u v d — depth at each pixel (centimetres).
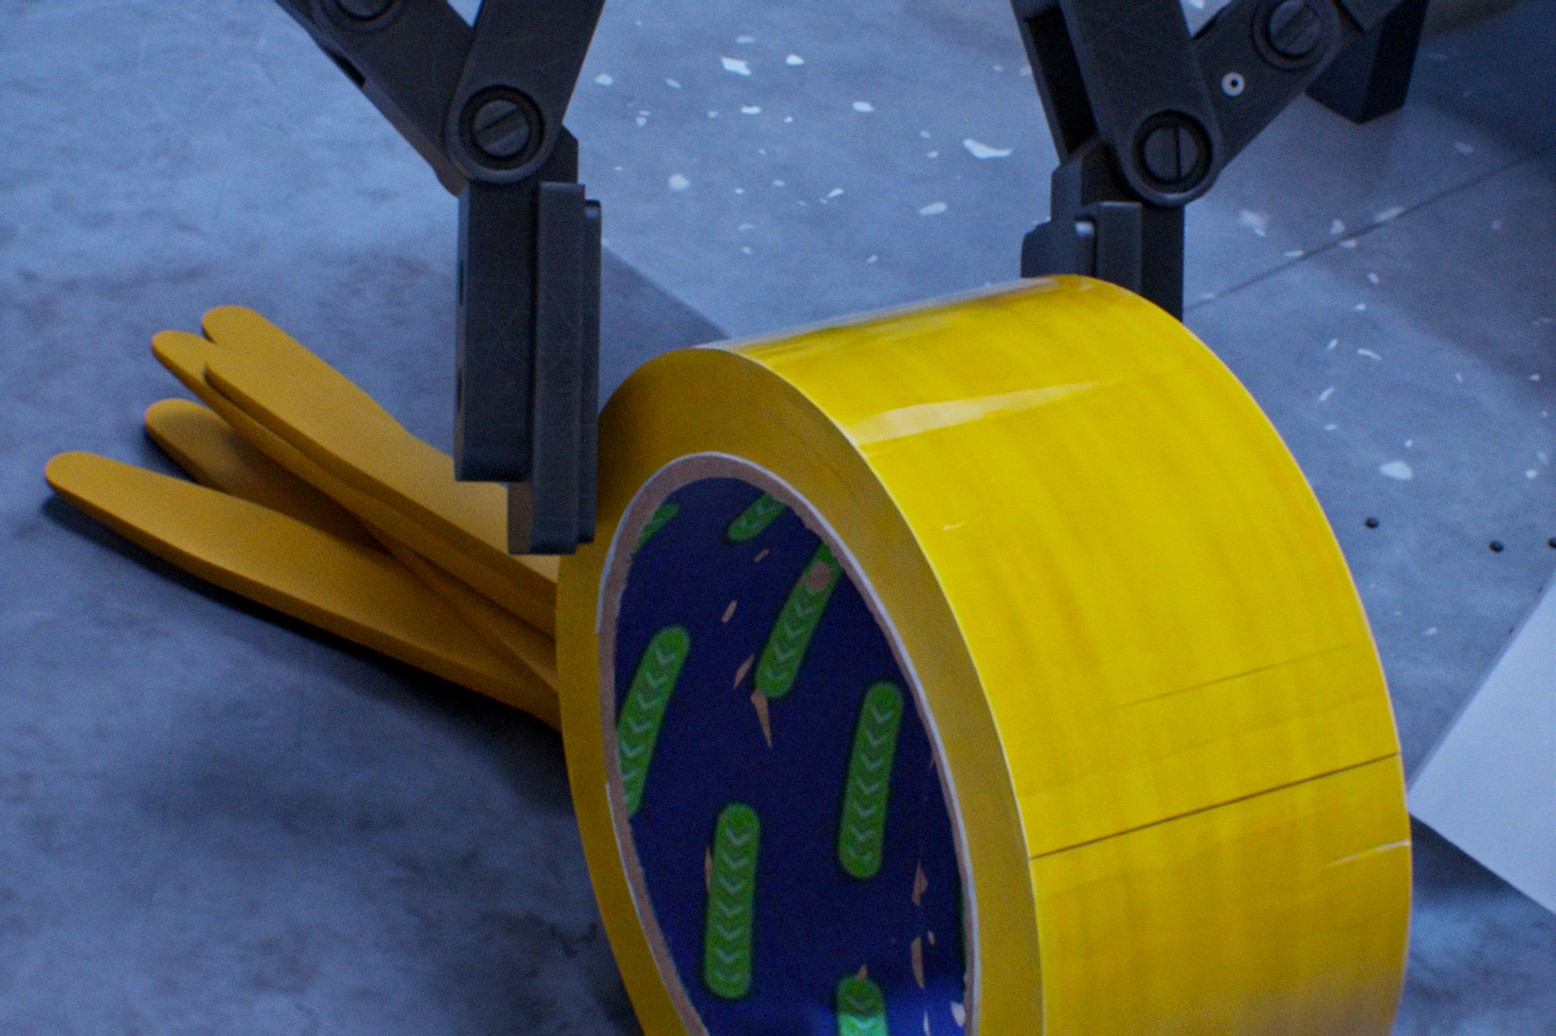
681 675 46.7
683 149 232.6
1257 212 235.0
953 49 246.4
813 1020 46.4
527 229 44.3
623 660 46.2
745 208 228.2
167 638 53.1
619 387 44.5
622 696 46.4
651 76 239.1
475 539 52.9
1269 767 40.0
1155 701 39.5
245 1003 47.7
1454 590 206.4
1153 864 39.4
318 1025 47.5
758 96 238.7
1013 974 39.4
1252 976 40.3
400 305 60.3
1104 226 44.5
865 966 47.1
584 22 43.8
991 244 228.4
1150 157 44.9
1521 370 224.5
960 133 238.2
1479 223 237.2
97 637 53.0
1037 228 47.5
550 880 50.2
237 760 51.3
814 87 240.4
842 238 226.8
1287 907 40.3
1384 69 243.7
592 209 43.8
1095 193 45.3
